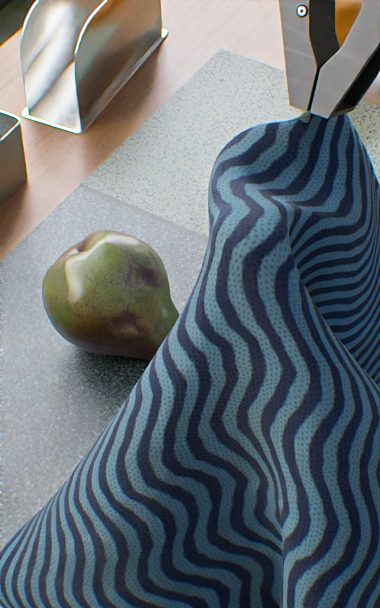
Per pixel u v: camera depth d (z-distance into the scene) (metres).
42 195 1.099
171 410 0.714
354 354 0.856
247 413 0.713
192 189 1.095
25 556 0.815
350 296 0.800
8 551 0.838
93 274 0.945
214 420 0.719
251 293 0.682
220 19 1.231
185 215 1.077
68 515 0.774
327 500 0.706
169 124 1.143
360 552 0.719
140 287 0.951
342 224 0.737
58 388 0.975
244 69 1.184
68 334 0.959
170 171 1.108
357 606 0.725
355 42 0.700
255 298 0.683
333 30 0.730
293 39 0.714
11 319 1.016
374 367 0.887
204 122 1.143
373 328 0.855
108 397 0.968
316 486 0.704
